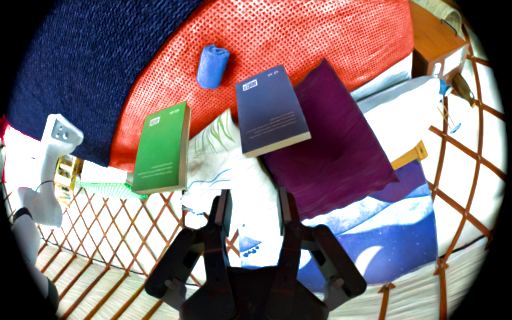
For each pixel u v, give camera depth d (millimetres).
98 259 1307
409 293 358
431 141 581
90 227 1455
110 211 1742
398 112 355
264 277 77
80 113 309
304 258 917
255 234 1216
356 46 302
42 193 161
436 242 373
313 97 374
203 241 103
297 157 426
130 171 751
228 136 408
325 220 915
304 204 485
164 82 348
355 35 273
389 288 515
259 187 458
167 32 227
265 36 291
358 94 481
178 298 66
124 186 1274
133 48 229
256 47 313
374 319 381
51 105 203
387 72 376
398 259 524
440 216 444
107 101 321
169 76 337
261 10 235
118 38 192
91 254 1278
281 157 451
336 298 62
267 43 307
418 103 309
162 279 71
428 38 248
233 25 259
